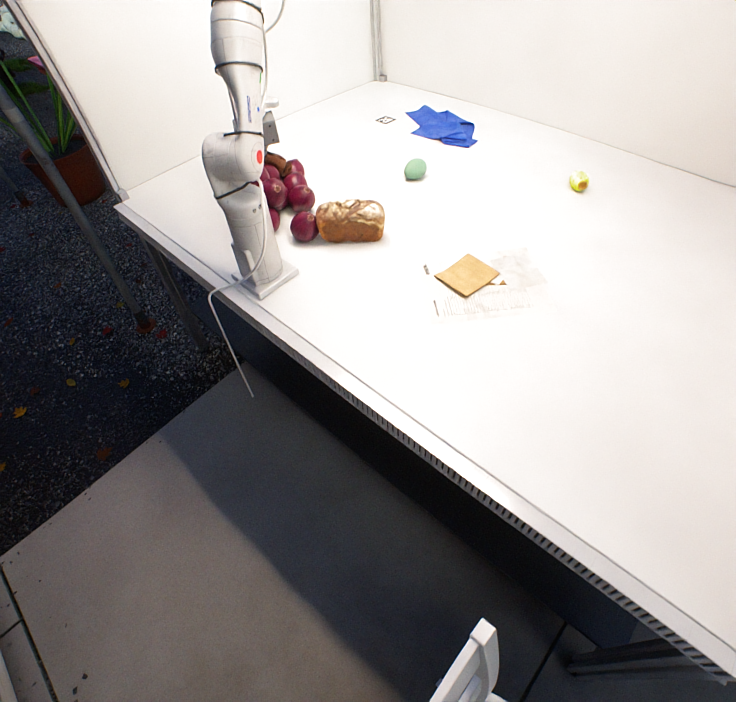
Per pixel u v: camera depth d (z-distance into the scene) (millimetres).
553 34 1324
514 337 876
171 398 1780
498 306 932
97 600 1276
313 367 874
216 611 1254
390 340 884
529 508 658
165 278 1585
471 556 1337
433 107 1663
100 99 1165
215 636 1209
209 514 1455
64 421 1725
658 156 1335
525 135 1477
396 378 824
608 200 1195
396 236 1106
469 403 782
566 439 726
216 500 1488
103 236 2599
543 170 1310
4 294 2293
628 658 804
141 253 2447
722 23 1054
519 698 1083
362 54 1782
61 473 1568
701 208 1164
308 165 1379
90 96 1143
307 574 1322
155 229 1199
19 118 1276
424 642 1185
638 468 683
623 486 666
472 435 741
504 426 749
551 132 1493
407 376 826
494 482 689
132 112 1246
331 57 1677
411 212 1174
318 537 1398
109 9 1080
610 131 1393
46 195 3028
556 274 993
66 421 1720
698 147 1240
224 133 762
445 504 1224
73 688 1134
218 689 1122
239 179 789
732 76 1096
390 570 1322
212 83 1384
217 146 750
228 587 1300
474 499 1228
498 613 1224
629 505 645
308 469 1555
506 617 1215
